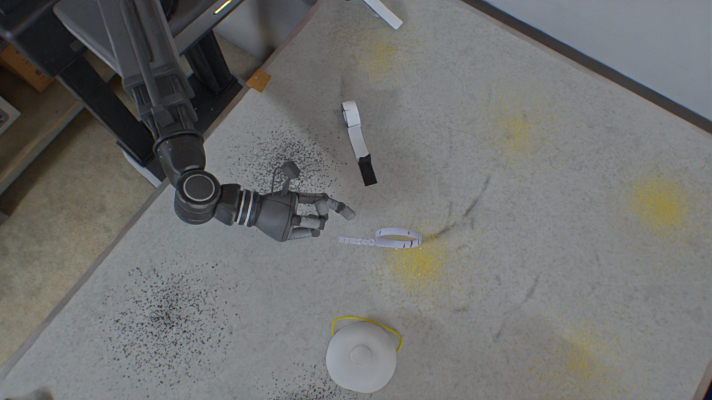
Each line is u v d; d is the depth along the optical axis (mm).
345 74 1102
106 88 1445
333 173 1031
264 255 980
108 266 978
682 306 938
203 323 942
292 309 948
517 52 1112
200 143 876
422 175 1026
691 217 990
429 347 923
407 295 952
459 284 957
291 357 921
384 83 1093
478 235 986
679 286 949
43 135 1950
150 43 899
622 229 985
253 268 973
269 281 964
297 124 1066
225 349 927
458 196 1011
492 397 895
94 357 926
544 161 1032
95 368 920
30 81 1940
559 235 983
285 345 928
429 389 900
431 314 941
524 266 966
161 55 891
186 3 1115
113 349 930
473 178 1023
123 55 892
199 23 1142
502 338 925
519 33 1126
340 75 1101
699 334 922
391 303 948
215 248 986
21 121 1970
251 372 914
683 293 945
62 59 1223
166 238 994
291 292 957
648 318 932
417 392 899
